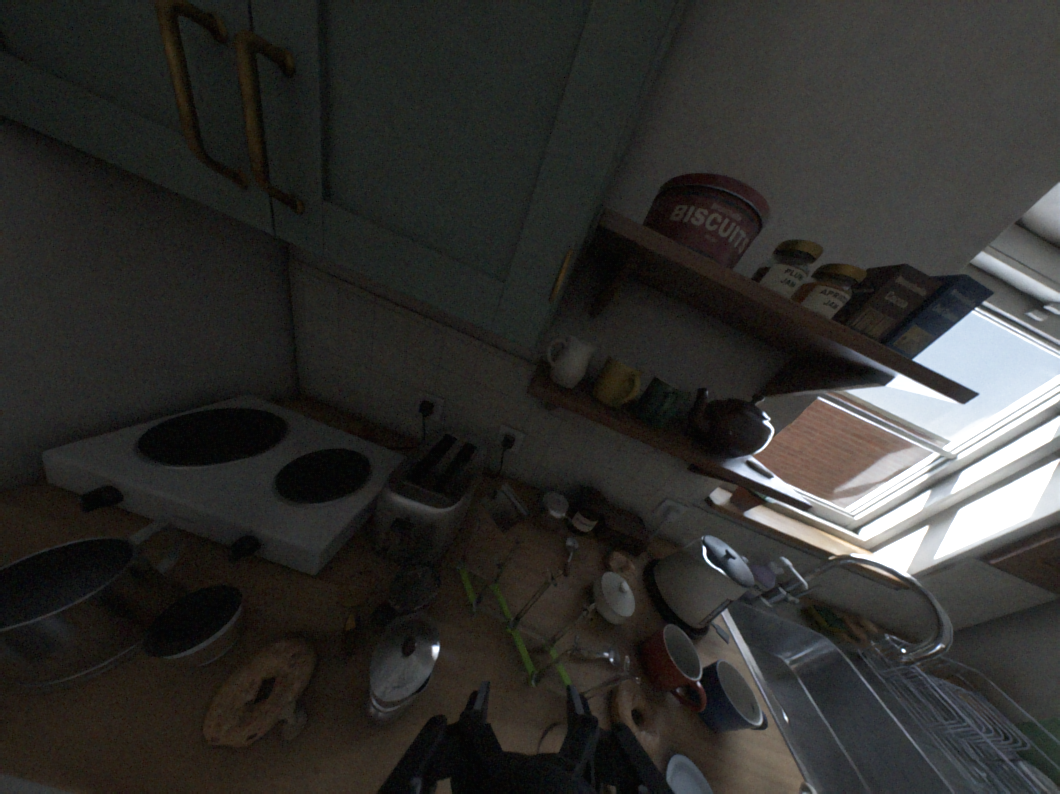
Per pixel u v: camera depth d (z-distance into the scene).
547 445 0.712
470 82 0.201
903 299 0.366
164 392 0.467
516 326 0.278
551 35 0.184
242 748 0.263
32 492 0.360
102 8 0.209
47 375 0.348
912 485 0.784
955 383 0.335
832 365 0.451
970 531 0.709
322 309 0.610
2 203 0.279
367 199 0.247
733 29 0.349
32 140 0.281
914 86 0.351
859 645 0.765
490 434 0.720
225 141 0.234
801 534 0.758
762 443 0.448
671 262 0.318
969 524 0.715
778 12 0.338
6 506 0.339
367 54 0.201
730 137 0.397
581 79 0.187
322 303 0.603
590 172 0.211
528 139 0.212
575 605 0.528
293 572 0.397
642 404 0.486
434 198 0.240
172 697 0.272
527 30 0.185
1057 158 0.364
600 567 0.635
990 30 0.324
